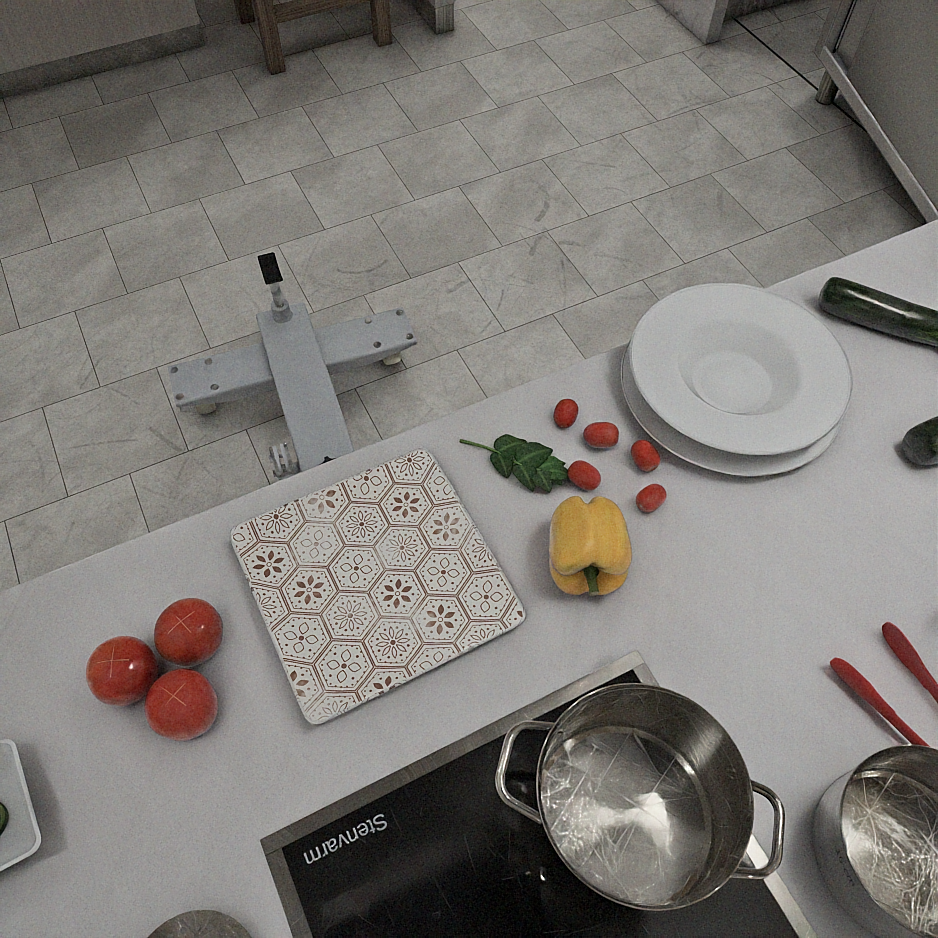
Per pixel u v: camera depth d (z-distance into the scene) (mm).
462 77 2982
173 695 815
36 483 2079
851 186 2691
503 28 3147
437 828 804
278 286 2020
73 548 1985
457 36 3117
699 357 1088
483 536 975
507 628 895
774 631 916
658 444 1045
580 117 2867
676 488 1011
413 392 2238
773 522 988
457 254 2514
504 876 783
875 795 822
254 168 2713
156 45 2992
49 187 2656
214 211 2604
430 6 3069
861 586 945
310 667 880
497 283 2452
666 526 984
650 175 2711
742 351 1095
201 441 2150
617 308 2404
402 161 2738
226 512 989
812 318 1081
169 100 2898
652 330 1069
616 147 2785
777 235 2569
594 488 994
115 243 2526
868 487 1014
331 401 1971
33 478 2087
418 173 2707
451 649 885
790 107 2907
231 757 840
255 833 803
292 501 973
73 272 2461
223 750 844
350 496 988
